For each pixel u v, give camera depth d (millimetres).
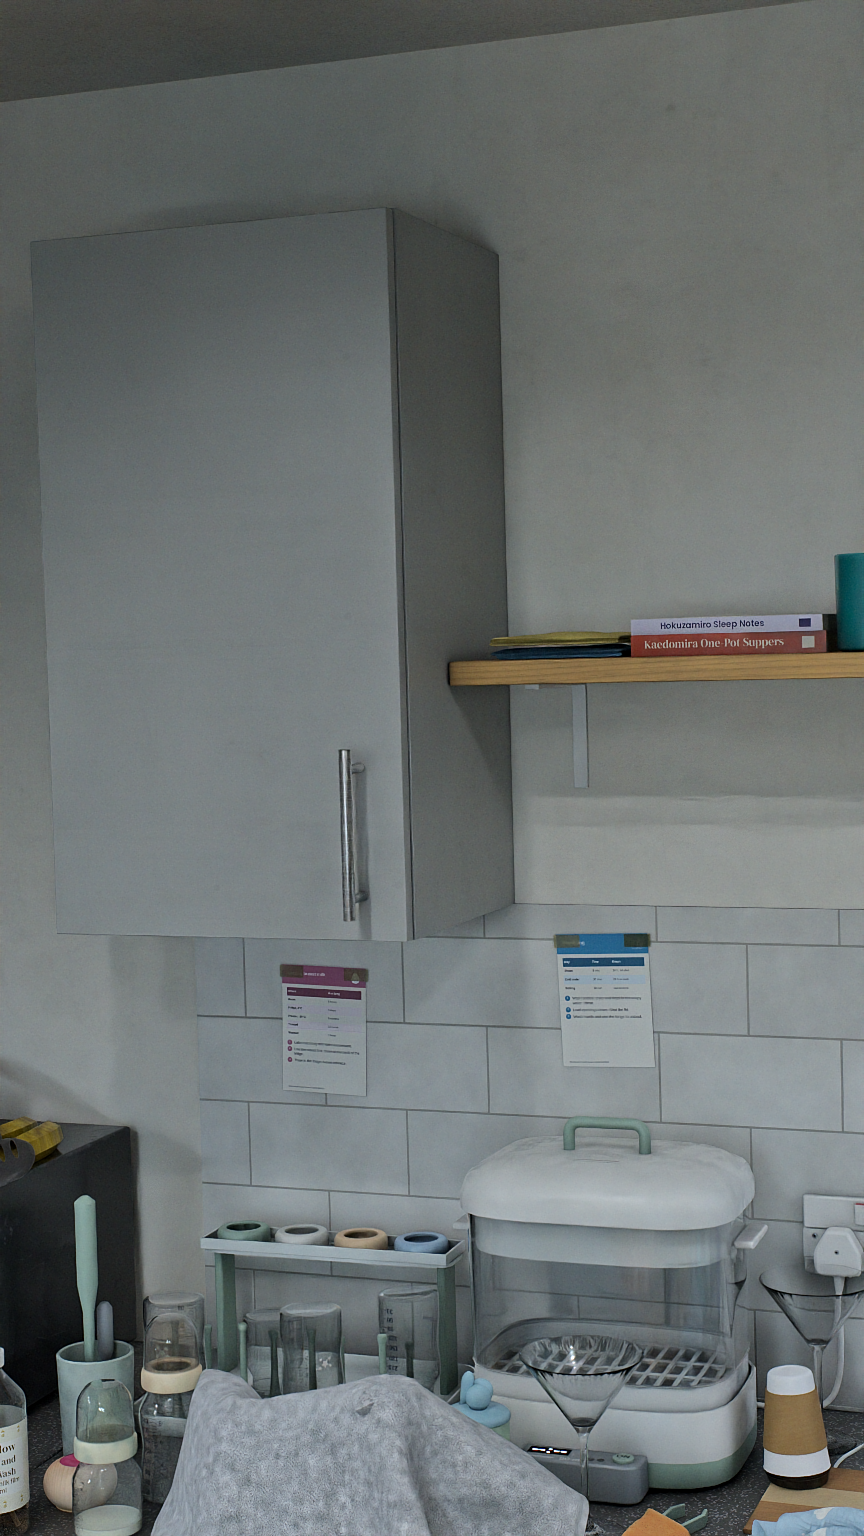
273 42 2479
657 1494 2225
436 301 2327
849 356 2385
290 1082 2655
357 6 2348
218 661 2298
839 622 2236
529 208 2497
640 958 2495
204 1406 2119
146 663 2327
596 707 2507
